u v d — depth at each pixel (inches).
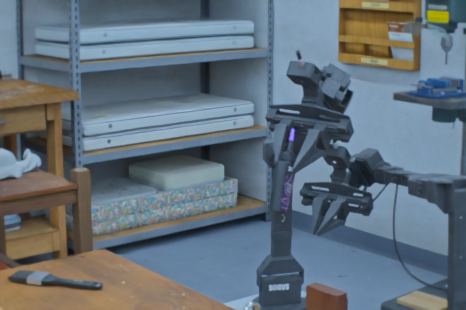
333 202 68.58
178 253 177.29
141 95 201.19
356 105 176.00
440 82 135.29
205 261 172.54
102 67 166.10
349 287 158.24
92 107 185.27
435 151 162.03
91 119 171.62
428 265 166.49
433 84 136.41
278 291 76.09
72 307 68.56
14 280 73.53
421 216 166.58
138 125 176.02
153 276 75.85
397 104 167.71
